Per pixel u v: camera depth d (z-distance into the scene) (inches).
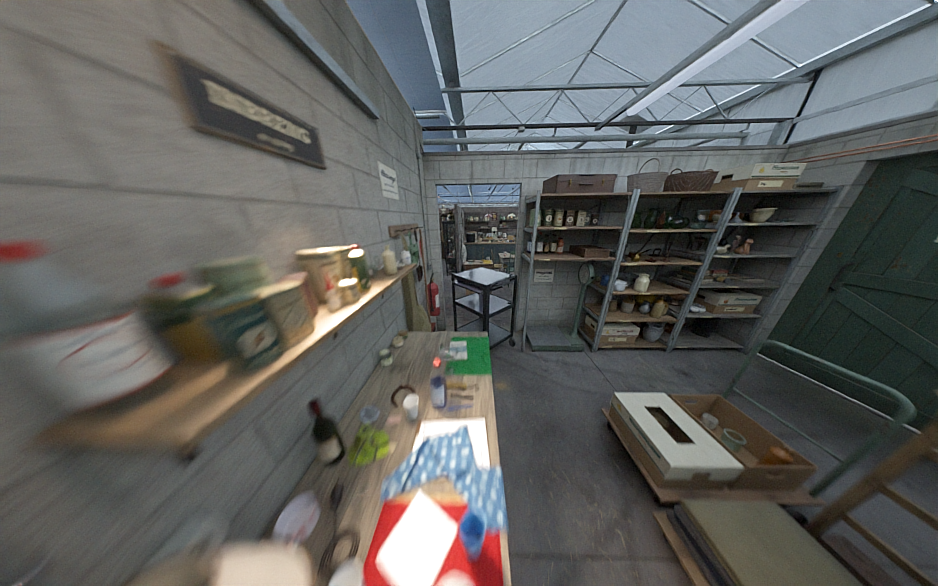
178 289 14.62
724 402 59.51
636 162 91.39
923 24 63.00
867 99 71.37
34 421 11.28
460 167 93.67
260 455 23.06
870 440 38.94
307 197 29.58
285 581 12.94
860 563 40.72
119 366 11.86
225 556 11.67
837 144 76.30
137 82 14.80
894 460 33.60
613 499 50.60
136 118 14.71
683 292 92.22
